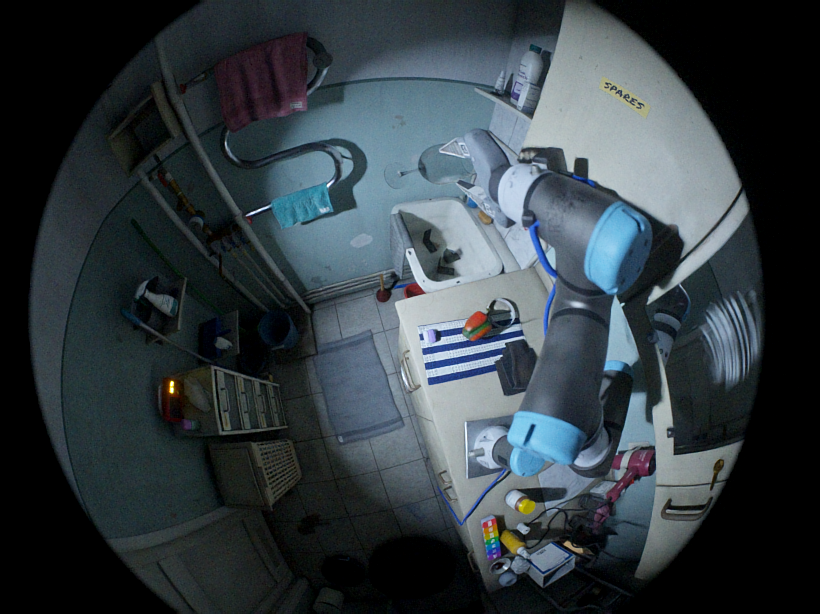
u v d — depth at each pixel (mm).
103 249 341
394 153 788
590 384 117
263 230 924
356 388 1458
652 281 147
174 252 747
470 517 478
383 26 281
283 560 862
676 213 86
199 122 353
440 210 1091
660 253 126
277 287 1361
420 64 438
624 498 342
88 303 265
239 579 406
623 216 78
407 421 1390
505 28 255
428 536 1059
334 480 1218
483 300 743
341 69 409
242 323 1592
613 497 259
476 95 571
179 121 267
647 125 65
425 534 1067
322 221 1019
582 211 104
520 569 327
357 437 1334
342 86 470
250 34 165
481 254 998
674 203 84
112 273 418
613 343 500
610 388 220
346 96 510
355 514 1125
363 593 798
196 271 931
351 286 1631
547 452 108
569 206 113
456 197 1114
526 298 751
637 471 266
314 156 695
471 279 866
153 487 340
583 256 112
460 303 737
